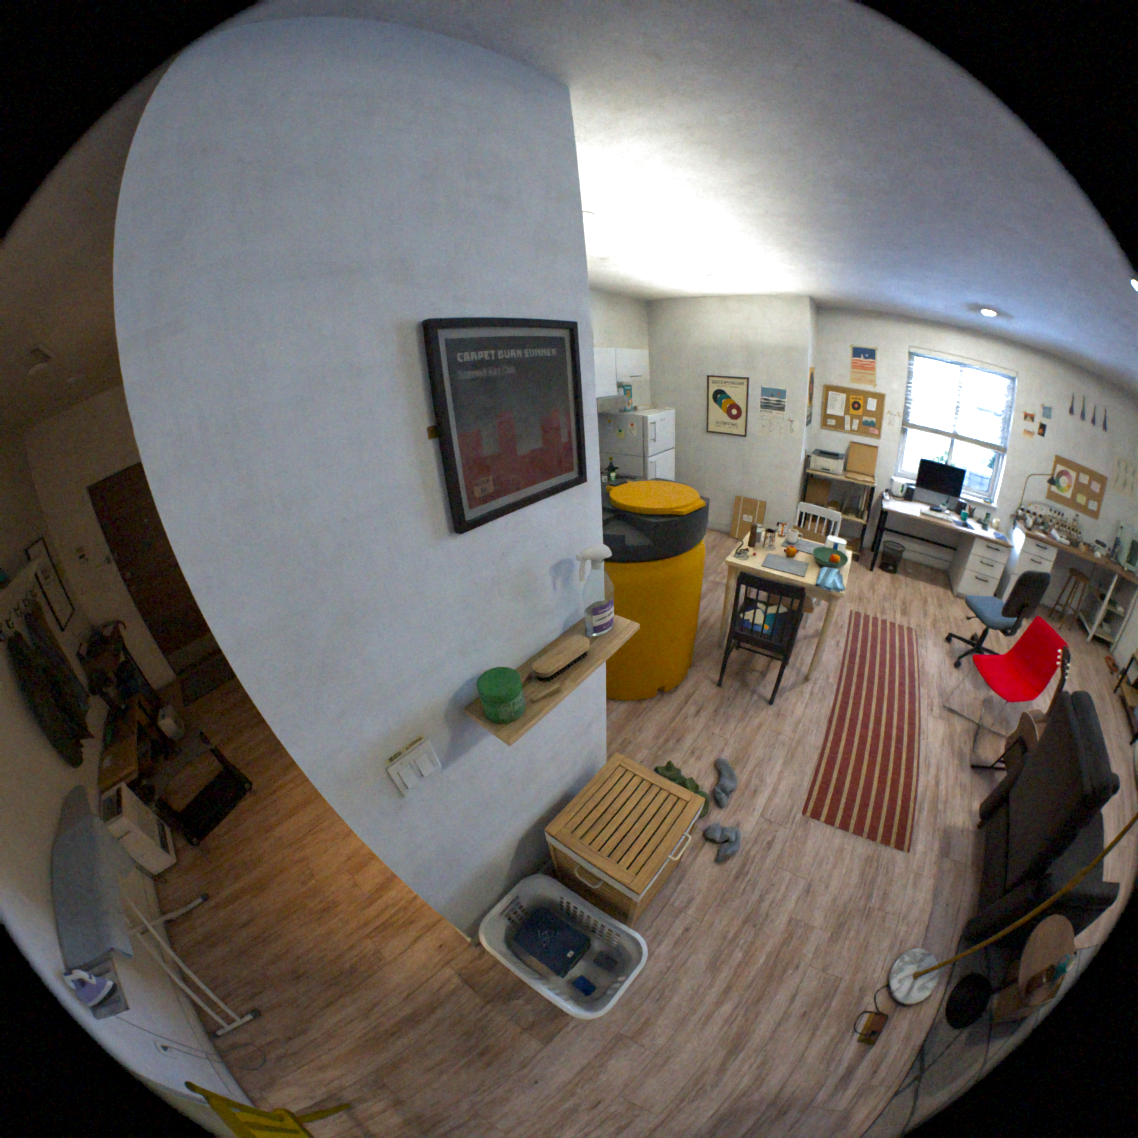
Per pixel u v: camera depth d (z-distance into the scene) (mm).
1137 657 977
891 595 3173
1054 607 2284
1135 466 1103
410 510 657
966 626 2587
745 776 1906
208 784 1809
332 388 490
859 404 3461
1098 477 1619
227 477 414
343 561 586
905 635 2651
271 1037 695
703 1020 899
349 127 311
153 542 2481
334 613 595
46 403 1114
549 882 1329
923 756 1703
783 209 1158
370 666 672
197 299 299
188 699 2584
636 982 1091
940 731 1807
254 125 212
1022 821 778
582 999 1045
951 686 2084
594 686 1349
